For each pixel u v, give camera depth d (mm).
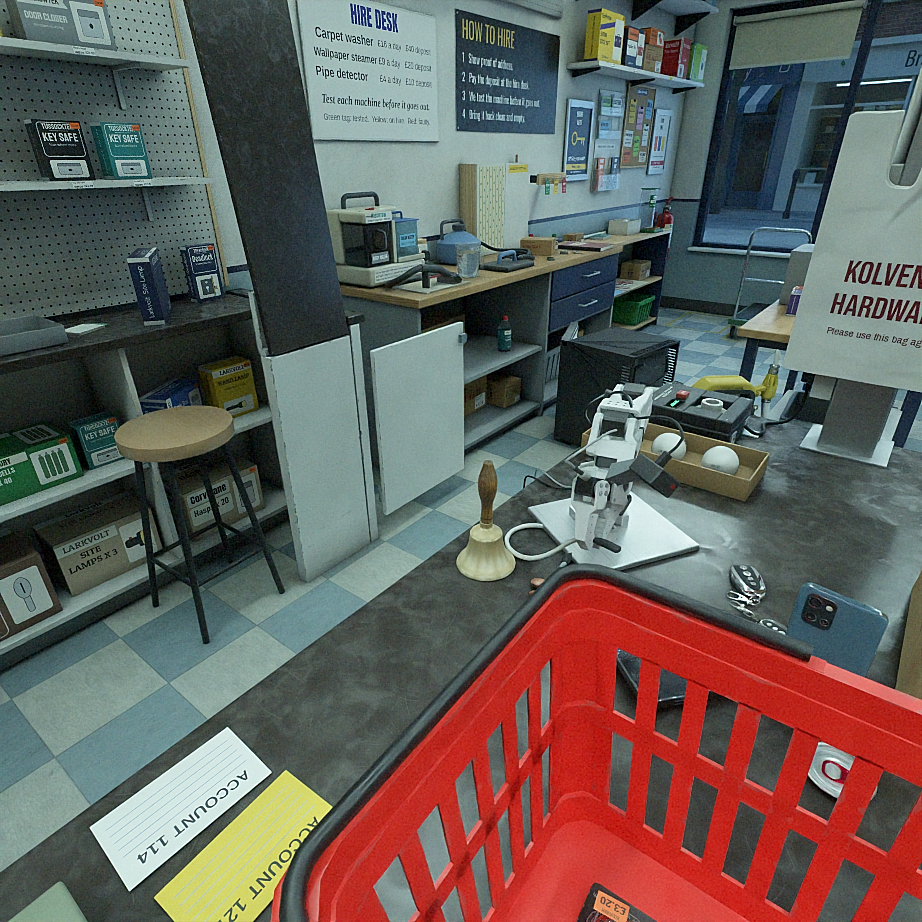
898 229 918
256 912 446
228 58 1493
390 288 2531
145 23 1845
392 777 301
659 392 1235
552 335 3909
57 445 1755
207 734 585
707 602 749
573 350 2889
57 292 1860
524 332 3318
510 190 3357
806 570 806
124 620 1968
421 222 3048
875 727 349
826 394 1093
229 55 1494
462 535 886
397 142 2777
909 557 830
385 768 294
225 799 523
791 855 482
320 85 2373
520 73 3322
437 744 327
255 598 2059
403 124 2759
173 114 1976
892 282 947
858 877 468
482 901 453
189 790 531
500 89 3229
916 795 526
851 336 1007
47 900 405
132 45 1834
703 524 906
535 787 446
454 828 355
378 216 2434
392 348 2094
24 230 1752
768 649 377
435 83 2842
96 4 1630
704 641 398
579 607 439
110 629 1932
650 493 990
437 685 635
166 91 1942
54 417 1939
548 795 477
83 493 2078
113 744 1556
